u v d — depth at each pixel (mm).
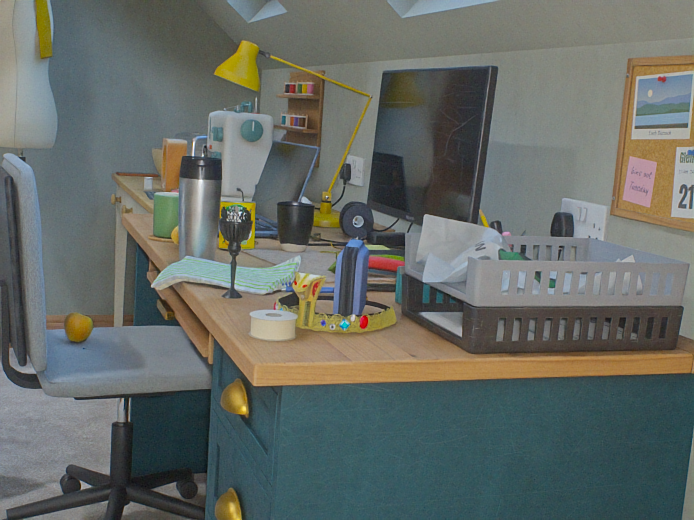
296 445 1199
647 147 1570
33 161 3802
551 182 1864
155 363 2128
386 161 2151
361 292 1372
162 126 3946
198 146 3295
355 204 2375
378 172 2193
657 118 1546
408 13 2317
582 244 1593
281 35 3329
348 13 2603
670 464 1404
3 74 3392
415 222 1980
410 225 2434
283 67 3710
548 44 1867
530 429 1312
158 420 2647
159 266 1891
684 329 1490
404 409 1241
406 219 2025
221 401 1382
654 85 1554
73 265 3922
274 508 1204
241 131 2840
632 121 1609
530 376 1286
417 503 1272
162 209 2081
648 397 1370
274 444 1211
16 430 2949
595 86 1728
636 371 1342
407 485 1262
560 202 1832
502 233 1670
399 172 2076
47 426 3004
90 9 3776
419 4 2301
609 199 1682
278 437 1191
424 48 2392
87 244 3927
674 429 1395
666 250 1534
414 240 1490
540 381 1304
